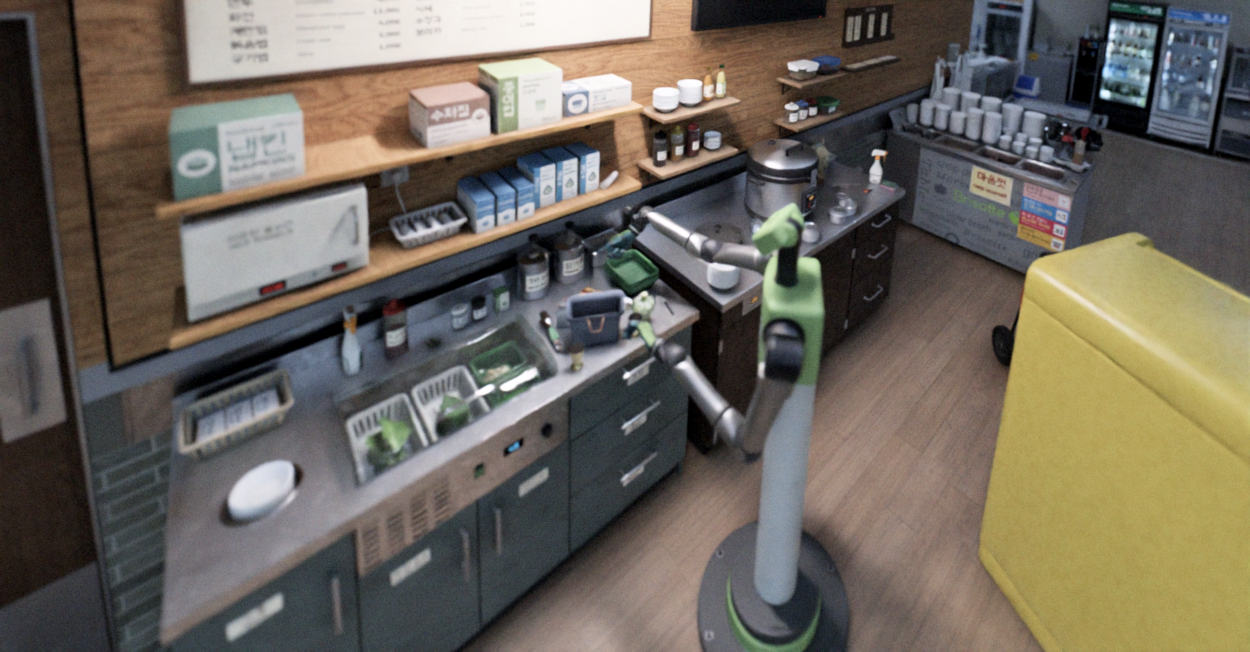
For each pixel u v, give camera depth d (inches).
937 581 75.18
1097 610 61.41
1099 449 62.45
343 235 60.06
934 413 104.35
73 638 55.90
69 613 55.49
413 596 56.64
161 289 56.11
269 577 45.54
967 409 105.67
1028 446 71.40
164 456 58.62
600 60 94.52
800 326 59.20
